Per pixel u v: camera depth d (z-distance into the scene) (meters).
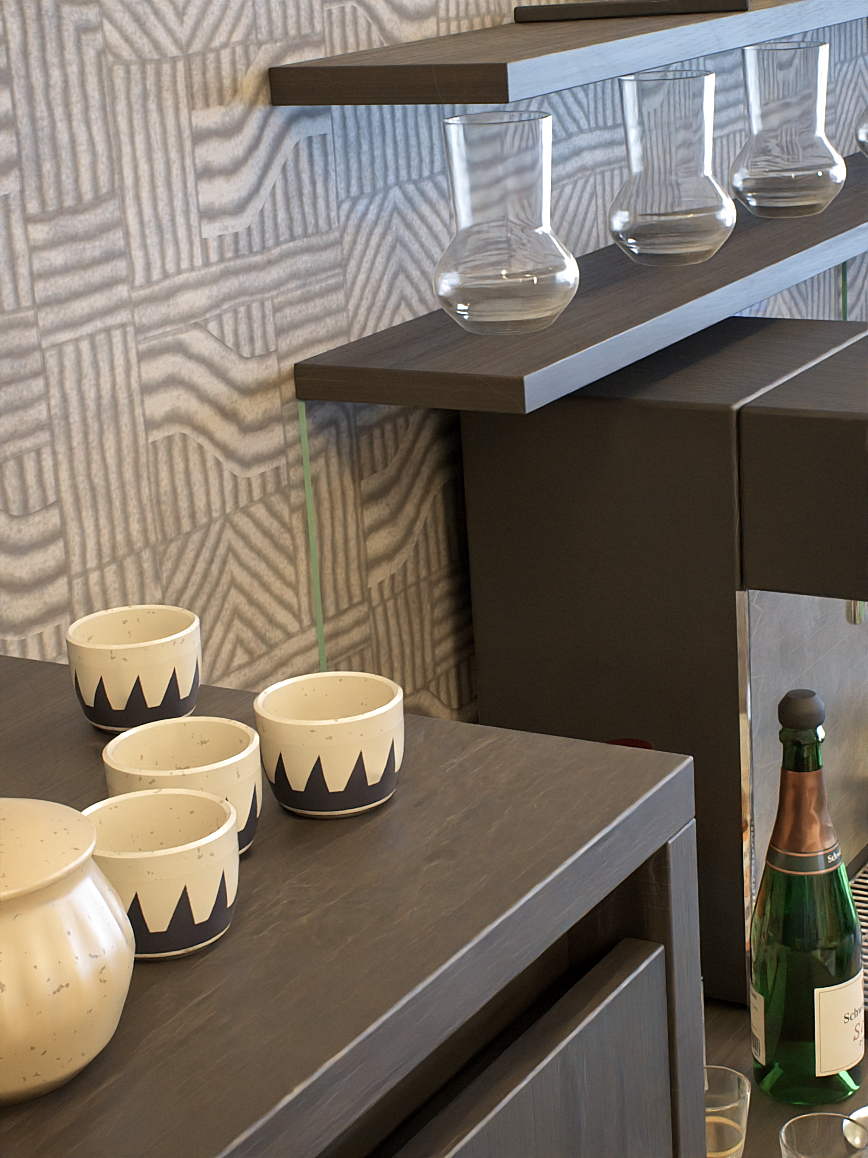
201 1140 0.681
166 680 1.002
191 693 1.017
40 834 0.705
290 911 0.829
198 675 1.020
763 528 1.781
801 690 1.727
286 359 1.724
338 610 1.821
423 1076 0.877
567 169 2.086
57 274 1.487
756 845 1.884
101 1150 0.679
